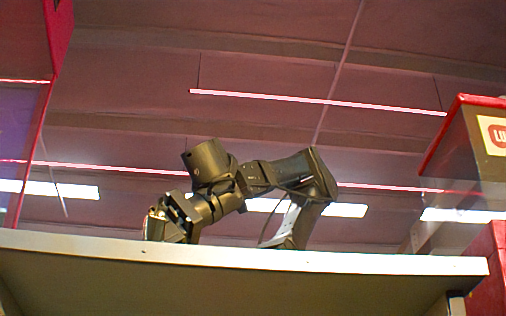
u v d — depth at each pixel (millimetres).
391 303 802
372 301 794
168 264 707
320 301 791
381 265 733
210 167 975
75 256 698
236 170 1019
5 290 771
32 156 1387
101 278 742
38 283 765
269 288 756
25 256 700
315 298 783
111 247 707
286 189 1110
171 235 912
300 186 1247
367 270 727
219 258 716
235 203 990
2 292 757
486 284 956
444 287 762
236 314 830
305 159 1232
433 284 753
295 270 718
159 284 751
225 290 762
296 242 1078
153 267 711
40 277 749
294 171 1183
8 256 702
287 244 1055
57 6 1448
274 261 721
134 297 789
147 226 782
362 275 728
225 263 713
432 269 737
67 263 710
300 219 1138
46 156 6658
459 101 1132
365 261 734
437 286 759
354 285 749
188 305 806
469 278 742
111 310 832
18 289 787
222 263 712
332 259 731
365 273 725
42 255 696
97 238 712
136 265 708
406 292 772
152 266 709
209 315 835
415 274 731
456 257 751
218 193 972
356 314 833
